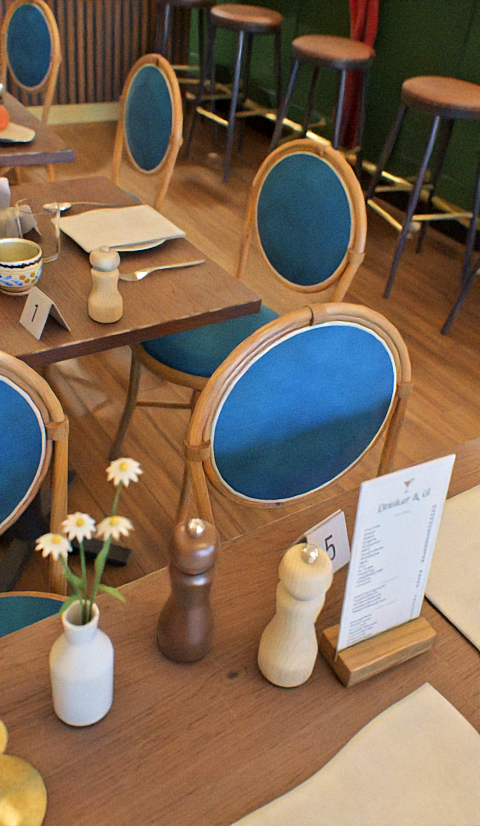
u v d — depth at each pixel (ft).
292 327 3.254
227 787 1.996
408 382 3.825
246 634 2.390
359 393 3.615
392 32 11.544
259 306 4.275
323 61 9.996
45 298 3.610
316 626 2.446
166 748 2.064
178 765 2.029
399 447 7.213
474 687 2.328
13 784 1.889
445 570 2.678
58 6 12.867
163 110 6.739
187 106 15.941
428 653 2.411
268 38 14.033
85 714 2.046
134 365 5.963
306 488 3.750
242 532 6.068
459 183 11.212
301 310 3.261
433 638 2.385
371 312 3.481
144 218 4.761
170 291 4.194
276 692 2.238
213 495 6.384
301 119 13.814
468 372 8.472
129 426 7.018
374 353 3.591
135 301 4.057
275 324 3.199
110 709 2.138
